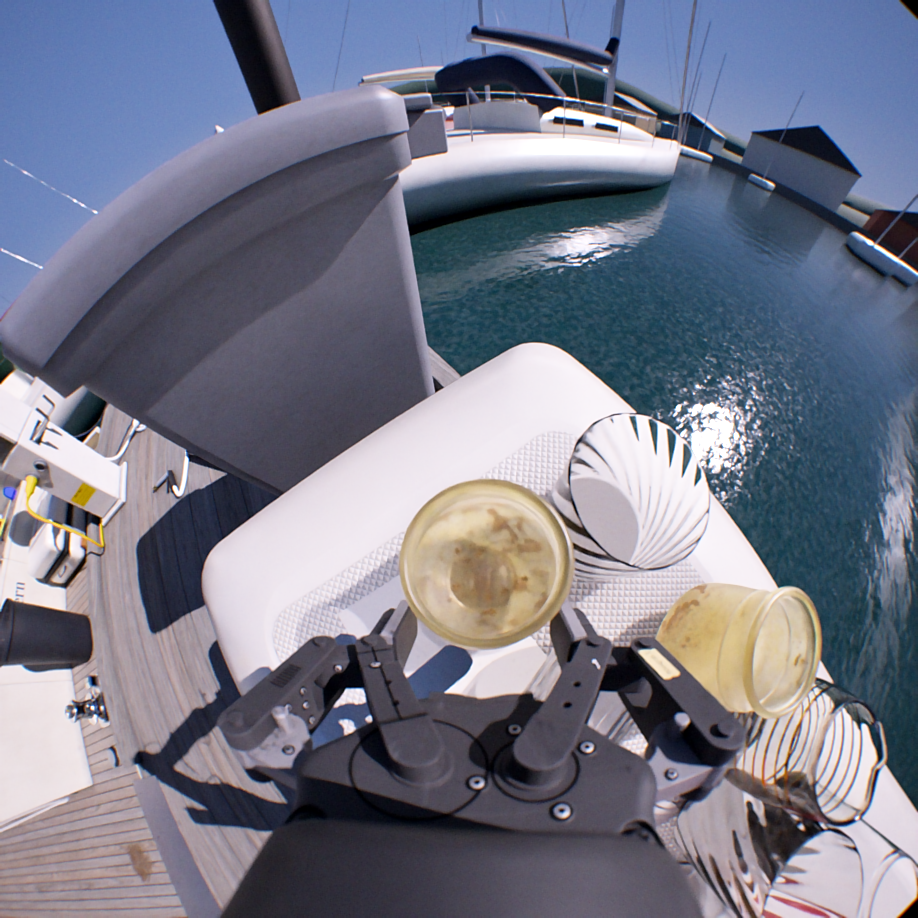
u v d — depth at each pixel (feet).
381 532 0.697
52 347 0.339
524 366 0.914
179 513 3.149
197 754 1.625
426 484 0.739
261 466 1.447
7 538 1.740
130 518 3.236
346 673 0.295
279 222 0.664
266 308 0.877
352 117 0.464
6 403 1.267
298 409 1.343
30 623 1.267
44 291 0.252
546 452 0.735
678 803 0.257
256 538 0.756
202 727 1.822
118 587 2.686
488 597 0.581
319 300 0.991
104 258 0.336
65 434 2.369
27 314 0.239
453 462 0.758
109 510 3.270
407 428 0.895
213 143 0.343
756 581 0.498
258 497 3.107
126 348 0.581
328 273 0.925
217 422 1.072
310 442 1.569
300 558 0.690
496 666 0.527
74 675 1.860
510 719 0.193
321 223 0.753
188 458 3.542
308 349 1.133
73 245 0.261
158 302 0.565
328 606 0.622
